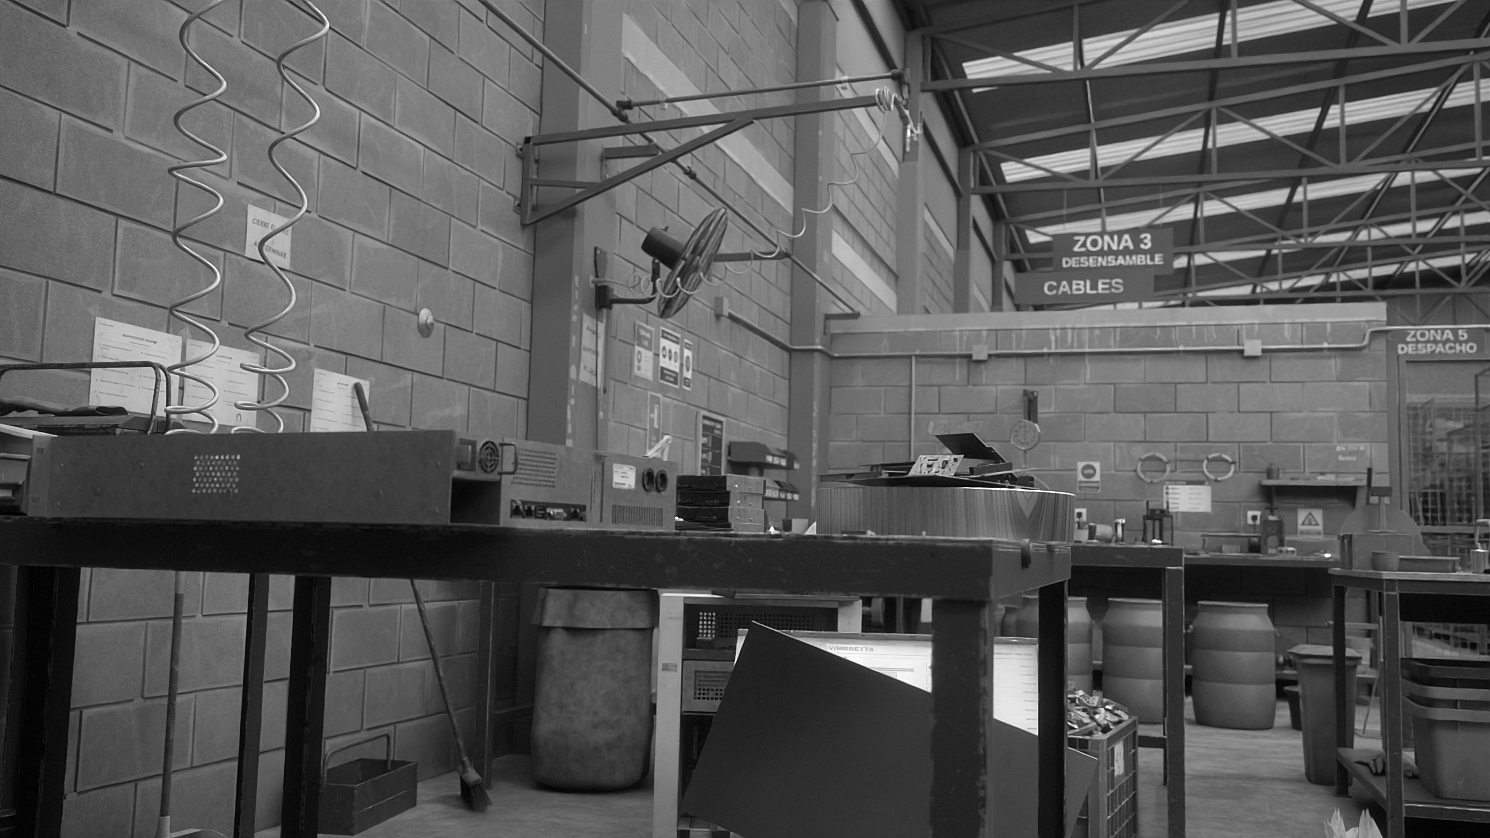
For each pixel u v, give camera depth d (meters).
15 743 2.918
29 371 3.007
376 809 3.901
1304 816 4.401
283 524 1.383
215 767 3.600
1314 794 4.820
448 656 4.813
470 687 4.958
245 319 3.729
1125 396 9.057
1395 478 8.539
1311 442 8.687
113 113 3.256
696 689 3.651
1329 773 5.027
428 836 3.770
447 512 1.208
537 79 5.521
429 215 4.686
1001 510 1.734
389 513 1.236
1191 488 8.868
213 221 3.604
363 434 1.259
